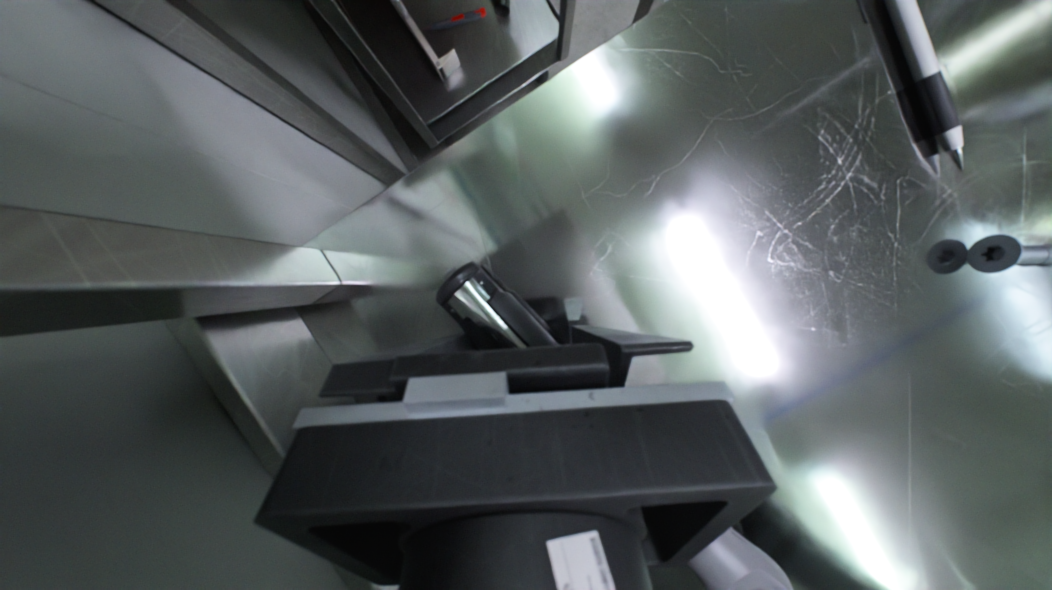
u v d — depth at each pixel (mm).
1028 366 187
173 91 242
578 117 185
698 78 181
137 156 186
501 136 187
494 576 57
